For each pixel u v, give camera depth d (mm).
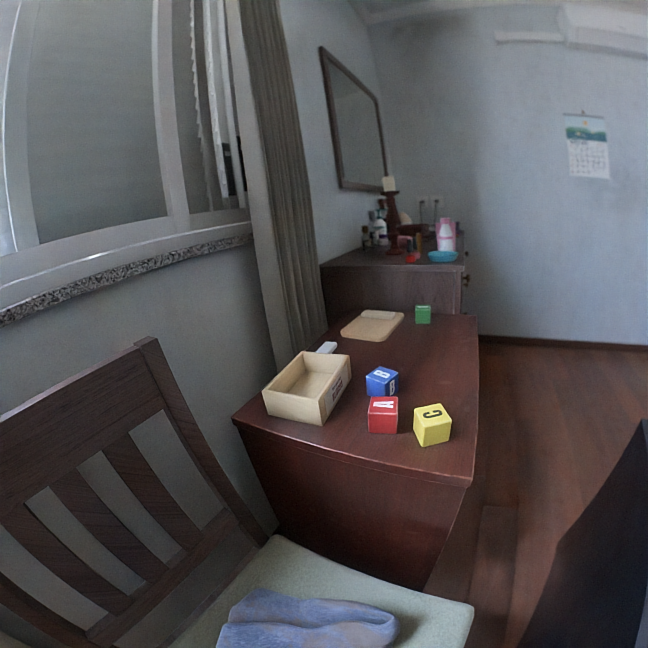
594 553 284
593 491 661
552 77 1024
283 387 479
